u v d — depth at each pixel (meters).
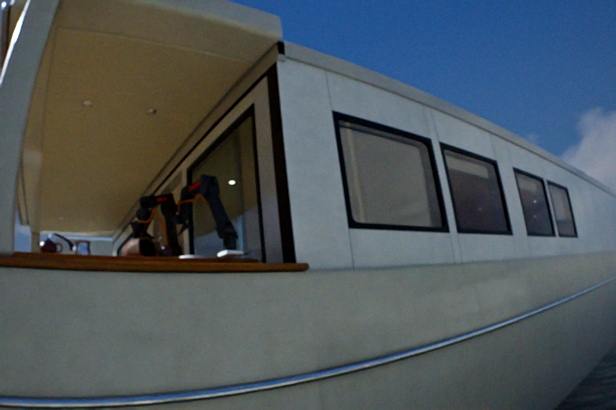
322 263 2.100
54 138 2.892
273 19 2.258
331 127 2.400
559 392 3.619
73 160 3.364
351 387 1.911
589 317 4.341
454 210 2.935
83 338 1.271
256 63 2.492
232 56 2.375
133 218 4.986
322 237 2.144
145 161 3.678
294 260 2.026
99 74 2.247
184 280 1.575
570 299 3.851
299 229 2.072
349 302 2.035
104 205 4.740
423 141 2.949
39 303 1.202
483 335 2.678
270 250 2.210
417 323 2.292
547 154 4.671
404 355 2.117
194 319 1.555
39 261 1.220
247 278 1.743
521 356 2.973
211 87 2.662
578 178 5.530
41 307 1.203
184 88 2.616
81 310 1.296
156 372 1.400
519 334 3.013
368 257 2.299
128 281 1.437
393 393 2.058
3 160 1.244
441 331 2.405
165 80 2.480
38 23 1.417
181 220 2.175
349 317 2.012
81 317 1.289
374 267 2.306
